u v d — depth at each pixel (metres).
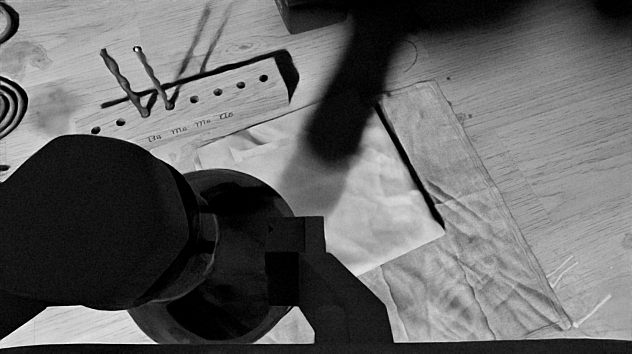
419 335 0.311
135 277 0.056
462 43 0.445
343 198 0.355
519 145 0.389
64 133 0.387
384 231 0.339
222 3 0.466
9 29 0.435
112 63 0.300
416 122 0.396
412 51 0.439
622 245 0.347
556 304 0.322
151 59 0.428
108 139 0.058
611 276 0.335
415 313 0.318
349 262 0.324
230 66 0.426
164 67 0.424
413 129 0.393
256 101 0.380
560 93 0.417
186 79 0.417
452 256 0.337
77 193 0.056
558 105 0.411
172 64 0.426
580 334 0.314
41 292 0.052
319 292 0.082
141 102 0.373
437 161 0.378
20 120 0.391
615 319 0.320
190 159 0.377
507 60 0.435
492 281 0.330
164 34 0.444
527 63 0.434
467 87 0.418
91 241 0.054
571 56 0.440
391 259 0.329
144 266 0.056
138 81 0.415
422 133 0.391
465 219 0.353
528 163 0.380
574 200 0.364
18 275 0.052
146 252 0.054
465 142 0.387
